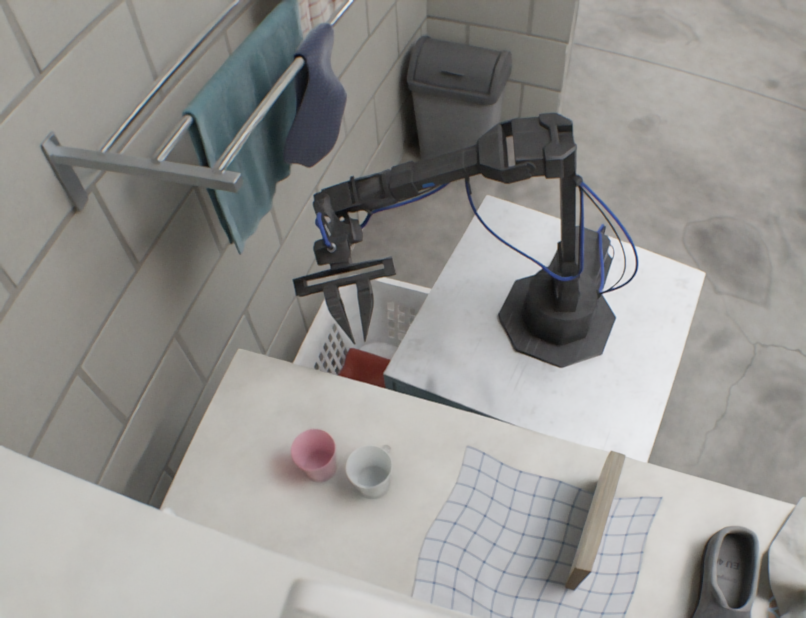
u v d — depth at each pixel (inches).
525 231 53.92
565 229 40.48
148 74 39.90
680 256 93.65
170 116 44.03
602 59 113.91
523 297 50.63
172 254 50.63
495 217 54.48
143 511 17.77
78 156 33.51
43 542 17.22
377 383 82.35
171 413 57.68
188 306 55.49
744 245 95.23
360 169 85.57
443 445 41.37
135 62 38.13
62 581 16.79
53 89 32.17
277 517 39.11
